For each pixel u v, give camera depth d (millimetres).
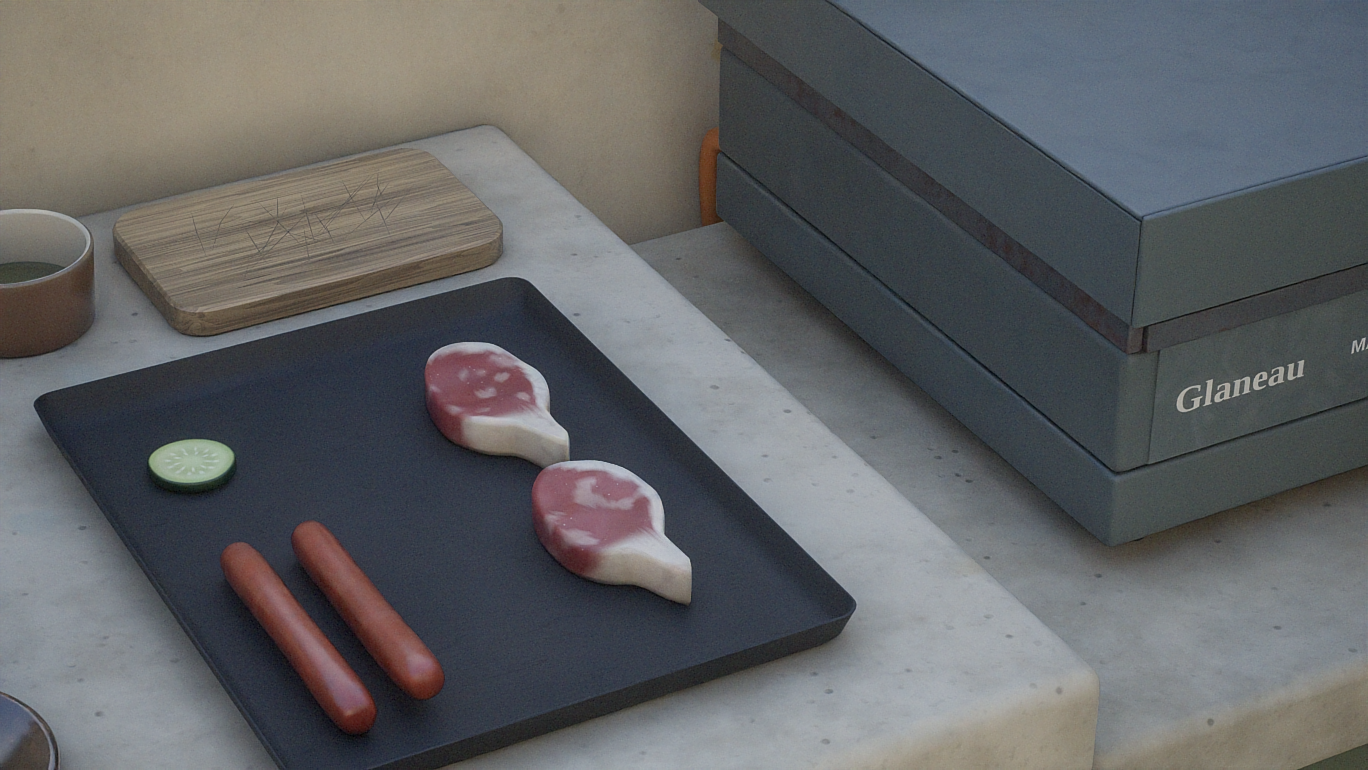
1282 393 1587
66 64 1718
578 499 1463
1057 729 1390
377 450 1541
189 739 1341
